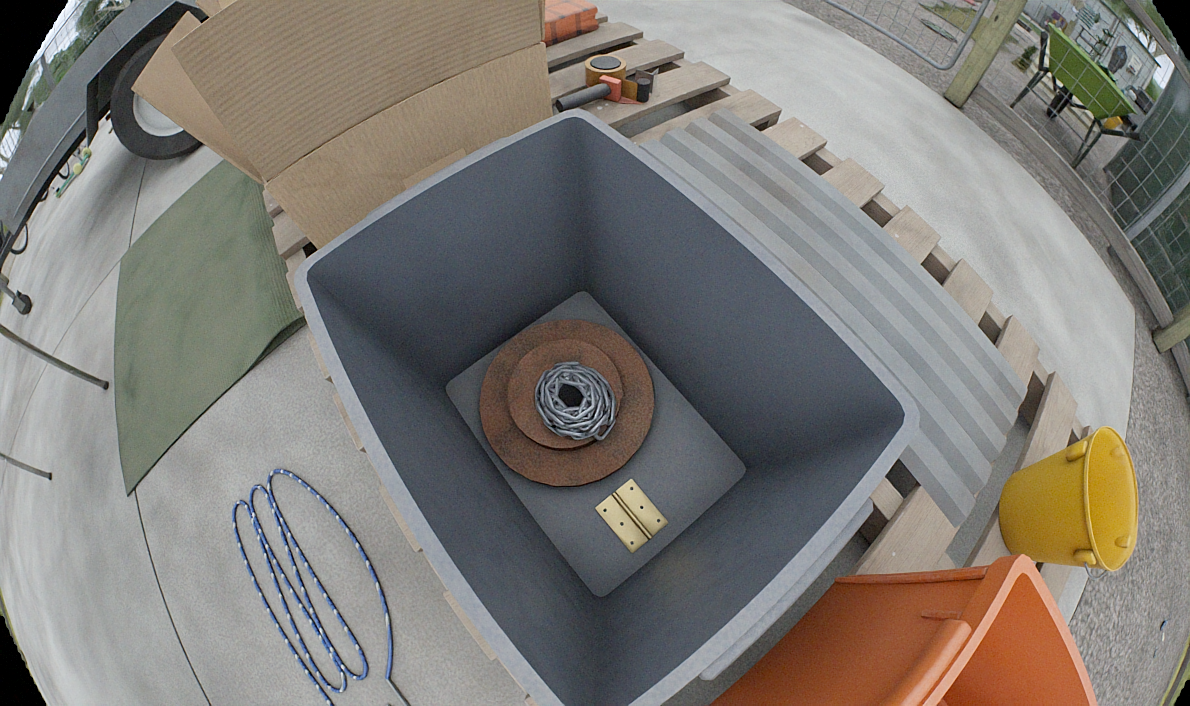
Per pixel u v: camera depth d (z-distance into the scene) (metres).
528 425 0.497
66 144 0.539
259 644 0.517
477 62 0.369
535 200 0.418
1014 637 0.227
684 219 0.337
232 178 0.959
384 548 0.611
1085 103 0.940
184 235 0.891
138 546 0.546
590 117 0.357
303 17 0.213
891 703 0.186
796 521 0.259
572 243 0.519
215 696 0.450
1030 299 0.850
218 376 0.713
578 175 0.425
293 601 0.559
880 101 1.170
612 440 0.517
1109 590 0.513
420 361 0.483
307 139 0.310
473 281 0.448
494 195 0.376
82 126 0.576
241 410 0.692
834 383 0.301
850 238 0.669
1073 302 0.863
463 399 0.555
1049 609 0.185
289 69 0.242
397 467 0.235
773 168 0.731
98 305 0.807
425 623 0.567
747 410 0.439
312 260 0.291
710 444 0.537
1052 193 1.096
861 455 0.265
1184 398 0.735
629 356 0.562
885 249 0.669
